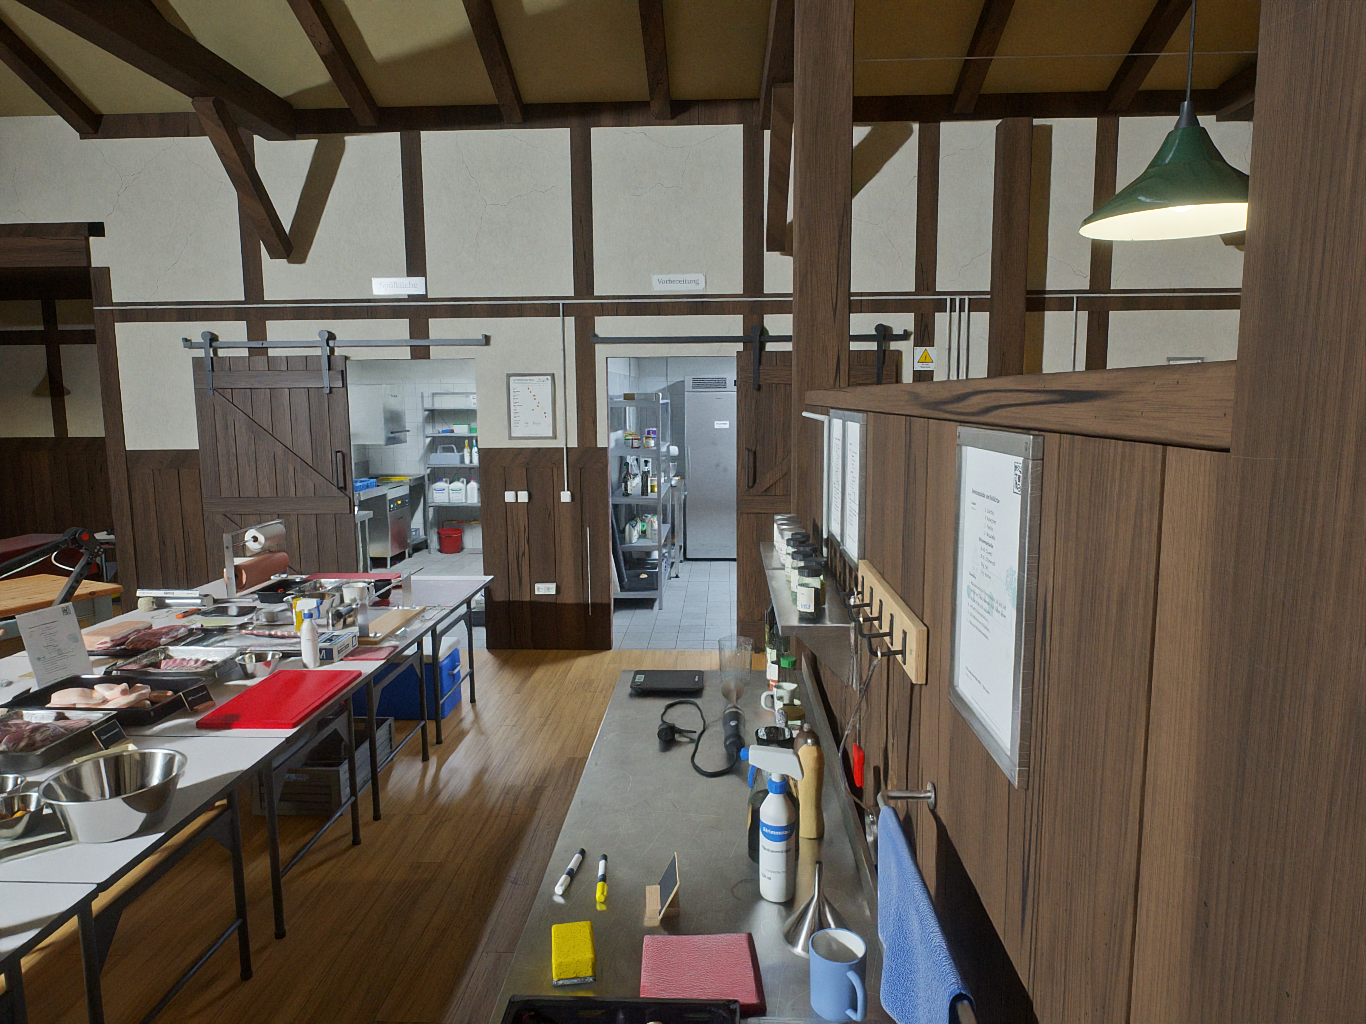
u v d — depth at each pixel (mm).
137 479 6016
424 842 3433
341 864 3274
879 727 1556
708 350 5736
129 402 5946
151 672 3077
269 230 5468
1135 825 582
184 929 2876
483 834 3493
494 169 5644
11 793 2155
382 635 3695
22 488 8296
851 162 2785
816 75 2753
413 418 9966
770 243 5460
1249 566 390
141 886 2150
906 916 943
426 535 10084
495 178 5651
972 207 5550
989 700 888
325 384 5807
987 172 5519
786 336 5664
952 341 5663
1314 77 346
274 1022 2443
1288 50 362
